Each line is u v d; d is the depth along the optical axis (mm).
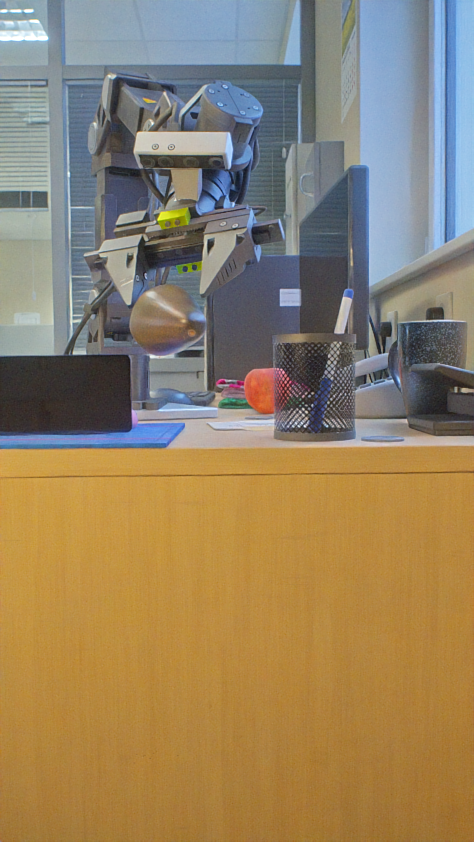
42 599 693
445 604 701
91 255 787
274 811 711
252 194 3404
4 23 4852
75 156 3379
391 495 694
